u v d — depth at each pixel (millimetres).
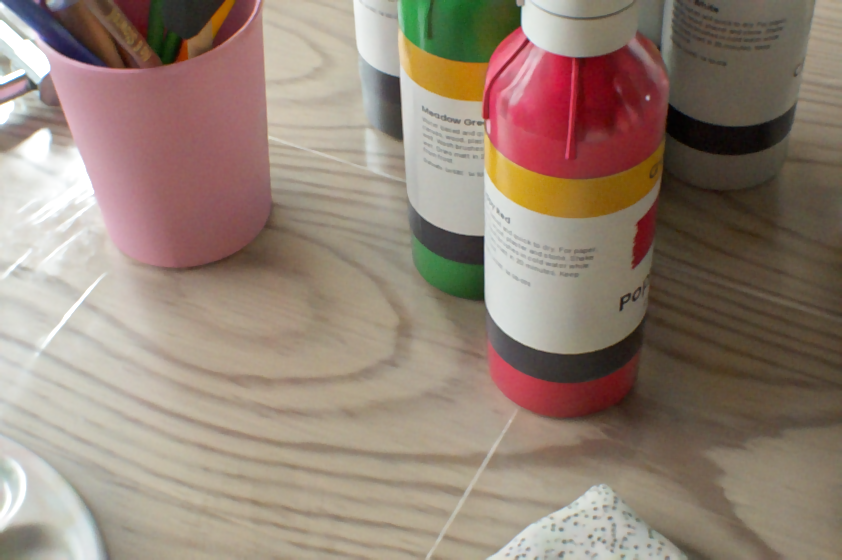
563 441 474
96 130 491
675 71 533
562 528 428
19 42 616
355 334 511
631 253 434
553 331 450
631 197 416
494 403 486
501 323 463
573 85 392
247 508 459
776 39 509
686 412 481
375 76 569
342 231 550
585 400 473
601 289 438
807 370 492
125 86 470
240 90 493
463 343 507
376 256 540
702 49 516
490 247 448
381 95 574
